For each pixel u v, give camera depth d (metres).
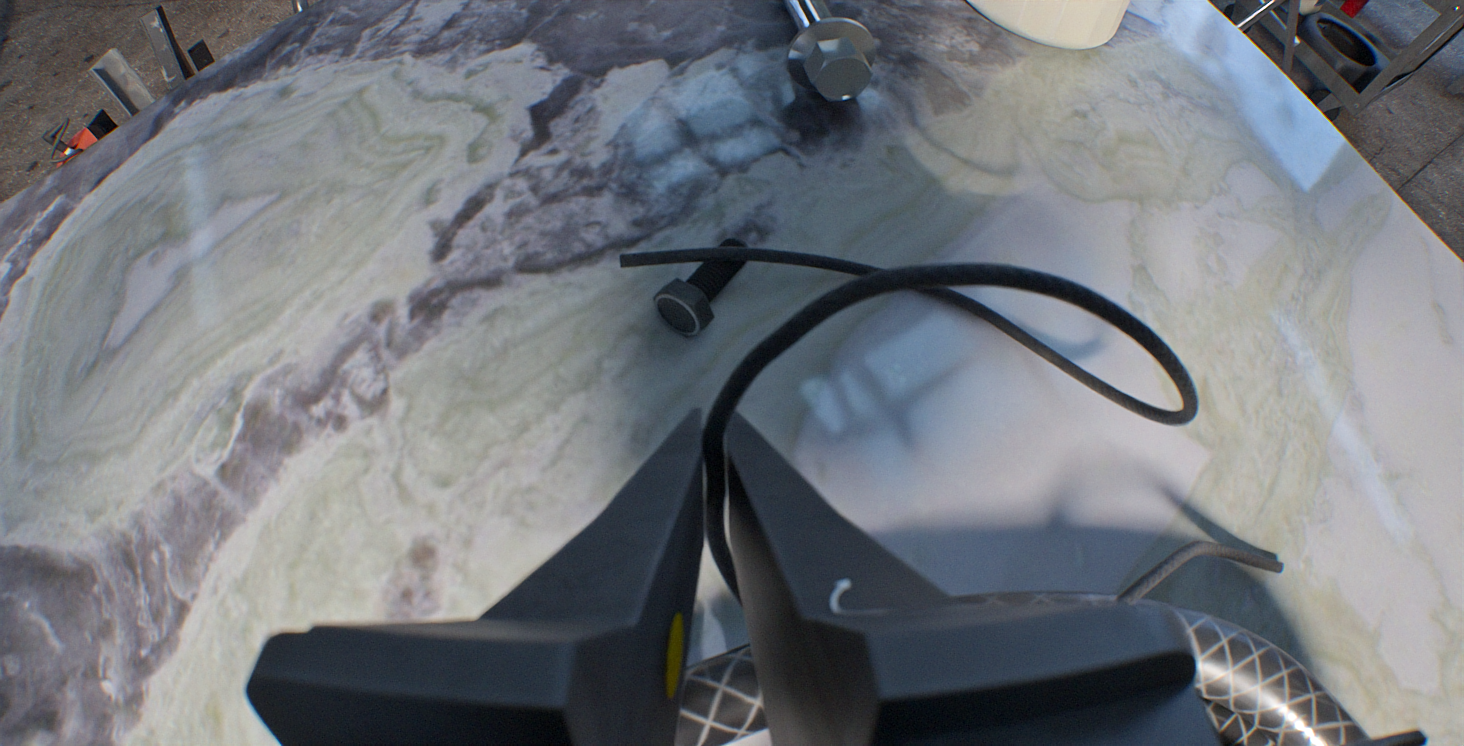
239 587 0.152
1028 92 0.226
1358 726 0.107
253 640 0.147
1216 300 0.193
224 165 0.210
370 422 0.172
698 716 0.130
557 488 0.166
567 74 0.223
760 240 0.196
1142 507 0.166
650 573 0.079
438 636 0.051
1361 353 0.188
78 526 0.154
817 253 0.195
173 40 0.625
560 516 0.164
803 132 0.213
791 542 0.085
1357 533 0.160
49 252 0.196
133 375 0.175
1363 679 0.141
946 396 0.178
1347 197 0.221
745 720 0.131
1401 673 0.141
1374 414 0.178
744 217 0.199
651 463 0.105
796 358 0.182
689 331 0.179
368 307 0.186
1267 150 0.227
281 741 0.051
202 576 0.152
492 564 0.158
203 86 0.230
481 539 0.161
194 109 0.224
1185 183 0.213
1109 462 0.171
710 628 0.154
